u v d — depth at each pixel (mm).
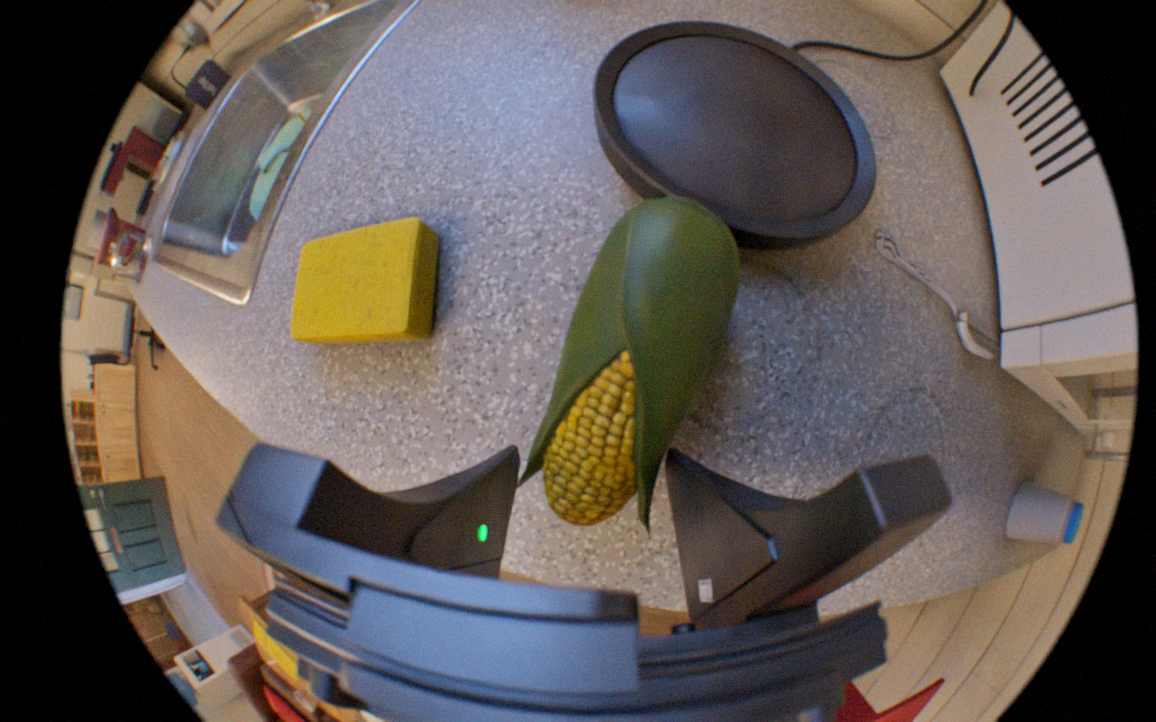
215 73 204
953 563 156
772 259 180
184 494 1163
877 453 170
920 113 184
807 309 178
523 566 175
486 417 181
